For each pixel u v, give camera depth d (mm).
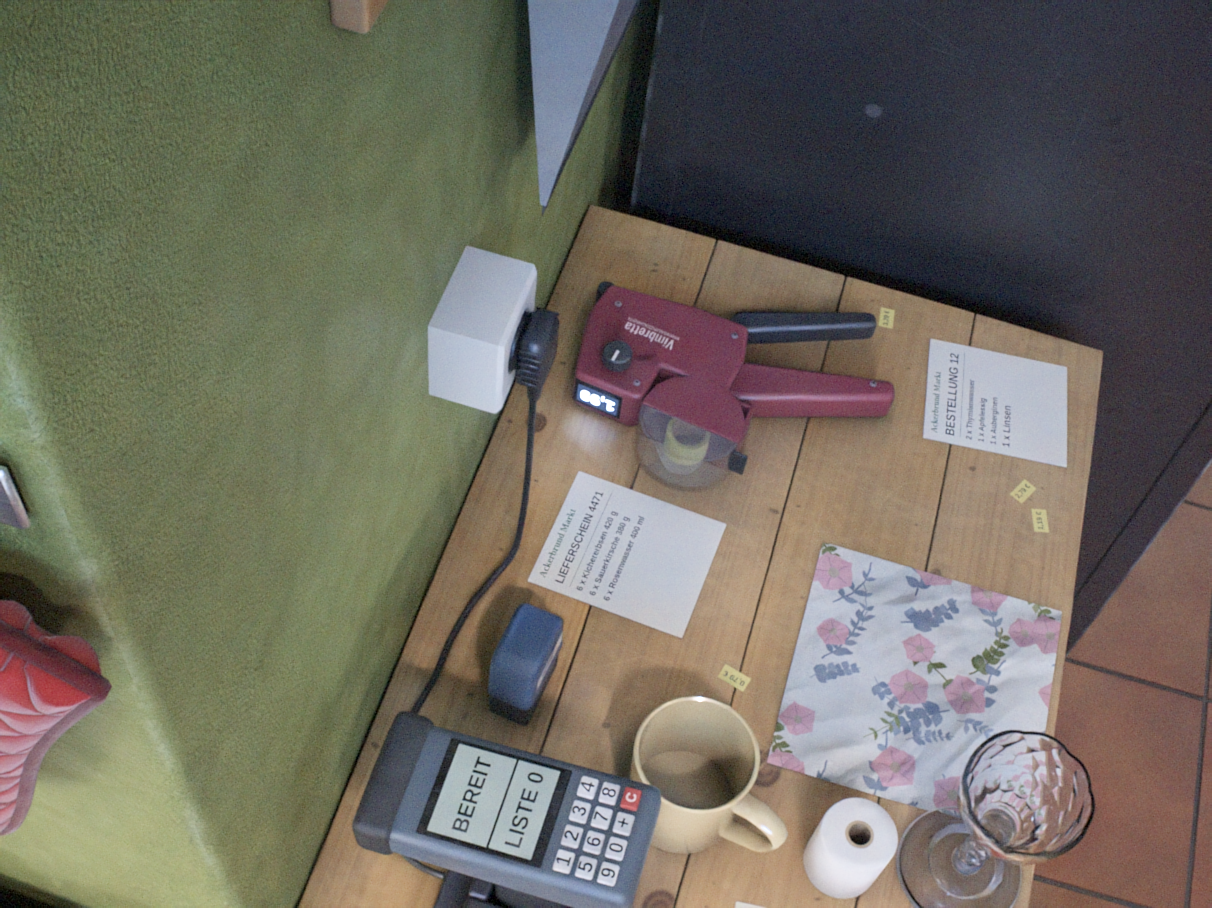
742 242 1353
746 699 1055
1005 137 1172
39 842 800
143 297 463
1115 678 2062
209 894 776
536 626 984
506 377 892
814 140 1232
